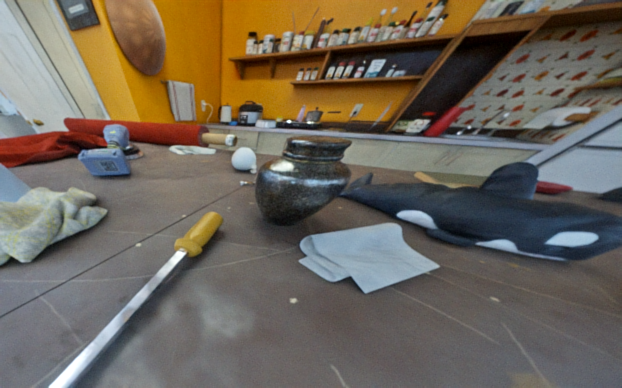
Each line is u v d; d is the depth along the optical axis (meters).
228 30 1.688
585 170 1.091
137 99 1.469
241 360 0.148
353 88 1.602
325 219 0.346
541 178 1.195
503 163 1.249
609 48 1.012
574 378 0.142
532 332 0.172
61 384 0.122
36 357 0.147
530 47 1.109
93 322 0.172
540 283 0.223
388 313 0.185
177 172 0.587
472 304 0.196
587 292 0.212
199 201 0.404
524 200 0.240
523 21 0.957
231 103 2.174
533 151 1.149
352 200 0.424
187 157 0.775
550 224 0.228
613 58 1.027
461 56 1.232
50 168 0.599
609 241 0.214
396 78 1.362
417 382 0.138
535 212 0.231
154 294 0.199
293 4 1.402
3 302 0.188
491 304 0.196
